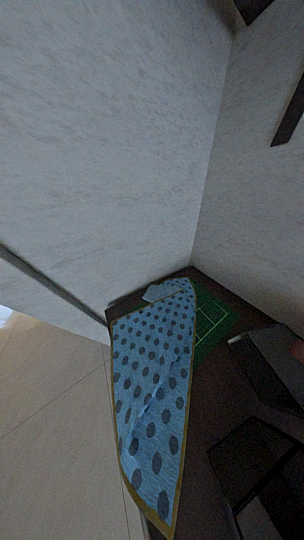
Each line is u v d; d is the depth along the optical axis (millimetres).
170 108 136
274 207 165
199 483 103
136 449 114
